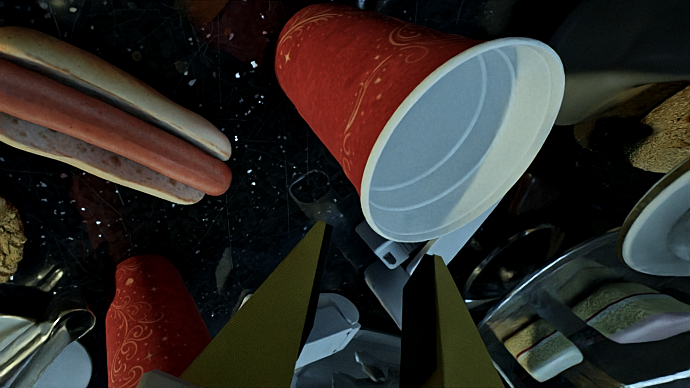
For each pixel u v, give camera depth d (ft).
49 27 0.597
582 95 0.952
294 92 0.646
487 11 0.796
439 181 0.601
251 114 0.786
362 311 1.375
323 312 1.165
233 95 0.751
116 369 0.731
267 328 0.262
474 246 1.338
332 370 1.557
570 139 1.140
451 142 0.605
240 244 1.000
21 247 0.774
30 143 0.586
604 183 1.346
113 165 0.666
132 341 0.743
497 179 0.557
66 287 0.863
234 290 1.104
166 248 0.936
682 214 0.702
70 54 0.540
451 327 0.279
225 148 0.685
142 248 0.914
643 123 1.151
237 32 0.683
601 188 1.361
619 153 1.254
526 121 0.515
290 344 0.255
